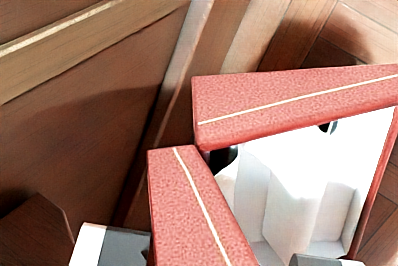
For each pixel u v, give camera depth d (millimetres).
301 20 347
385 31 326
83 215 361
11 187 253
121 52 267
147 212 454
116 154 346
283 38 359
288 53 361
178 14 301
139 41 278
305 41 352
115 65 270
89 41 226
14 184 253
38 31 197
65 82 238
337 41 342
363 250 402
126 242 119
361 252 404
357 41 336
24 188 265
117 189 391
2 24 181
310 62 357
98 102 278
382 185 371
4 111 212
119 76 282
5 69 189
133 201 402
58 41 207
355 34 335
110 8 225
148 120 361
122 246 118
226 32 350
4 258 238
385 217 381
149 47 293
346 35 338
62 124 259
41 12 195
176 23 305
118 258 115
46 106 236
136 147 372
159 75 330
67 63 221
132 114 329
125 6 235
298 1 343
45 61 207
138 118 342
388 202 375
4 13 179
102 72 262
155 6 260
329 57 349
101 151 321
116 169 363
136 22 253
